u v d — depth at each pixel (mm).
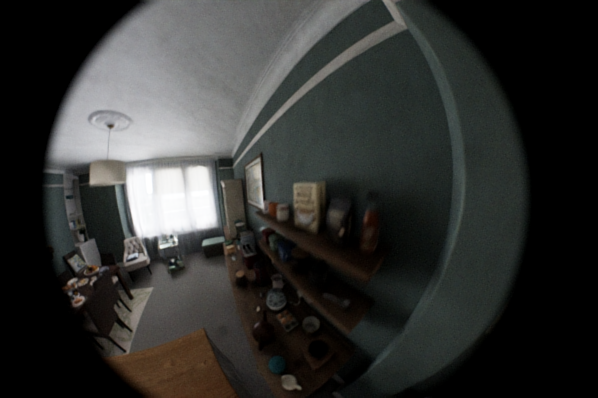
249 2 198
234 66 644
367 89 322
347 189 484
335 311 372
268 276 1150
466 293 80
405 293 279
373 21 170
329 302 420
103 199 1398
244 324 654
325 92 481
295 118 709
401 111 256
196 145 2170
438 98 154
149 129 1089
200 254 3003
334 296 448
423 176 245
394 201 329
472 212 99
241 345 927
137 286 1333
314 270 508
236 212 2214
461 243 115
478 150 77
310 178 674
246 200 2155
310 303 797
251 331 603
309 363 378
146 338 561
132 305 901
